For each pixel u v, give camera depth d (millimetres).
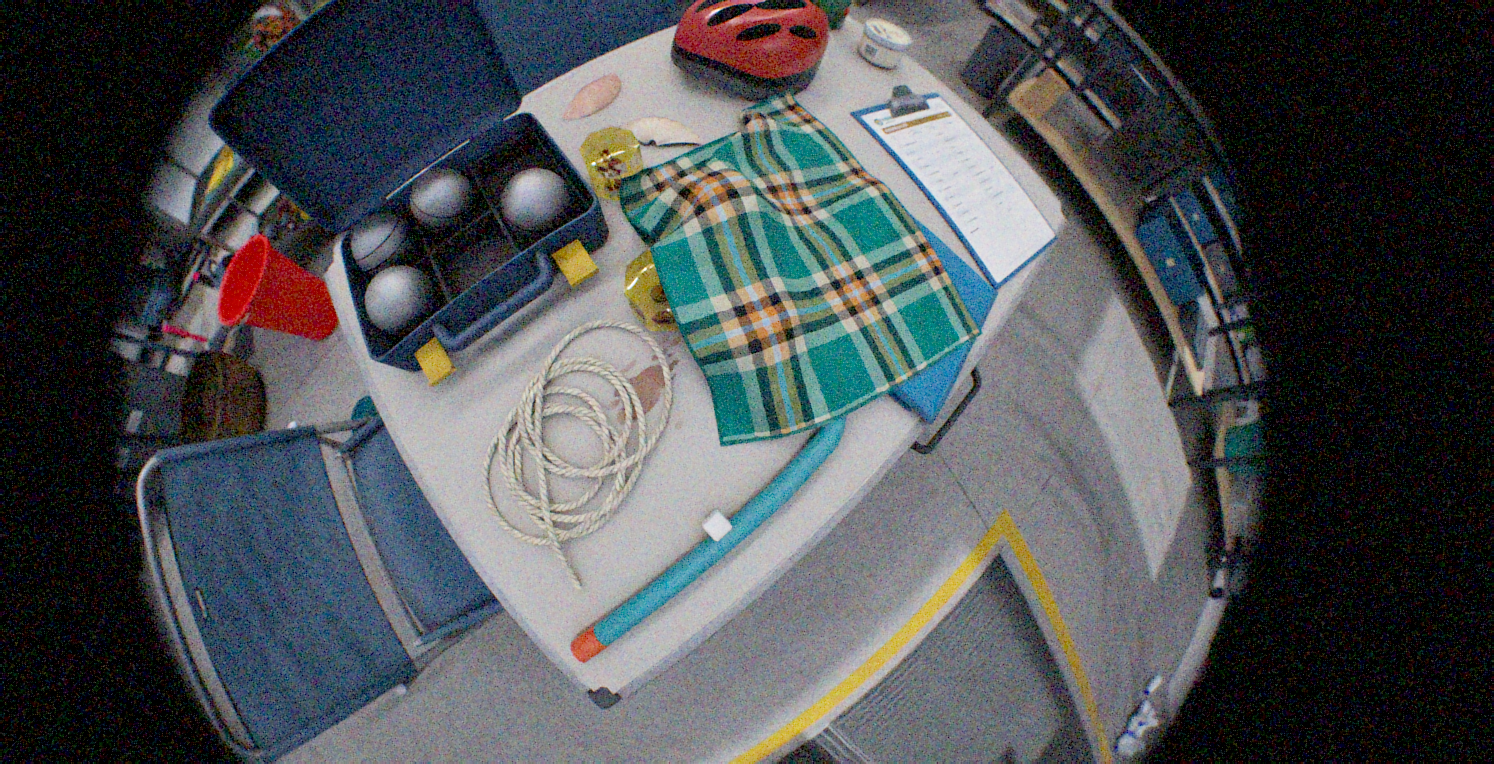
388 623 441
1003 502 1001
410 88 228
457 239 300
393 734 787
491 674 865
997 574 983
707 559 271
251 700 194
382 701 810
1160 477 1039
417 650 860
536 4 407
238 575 278
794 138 349
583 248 296
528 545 288
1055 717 859
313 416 961
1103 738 800
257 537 333
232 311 668
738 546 295
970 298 329
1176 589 940
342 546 449
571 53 510
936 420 1036
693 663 901
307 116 178
